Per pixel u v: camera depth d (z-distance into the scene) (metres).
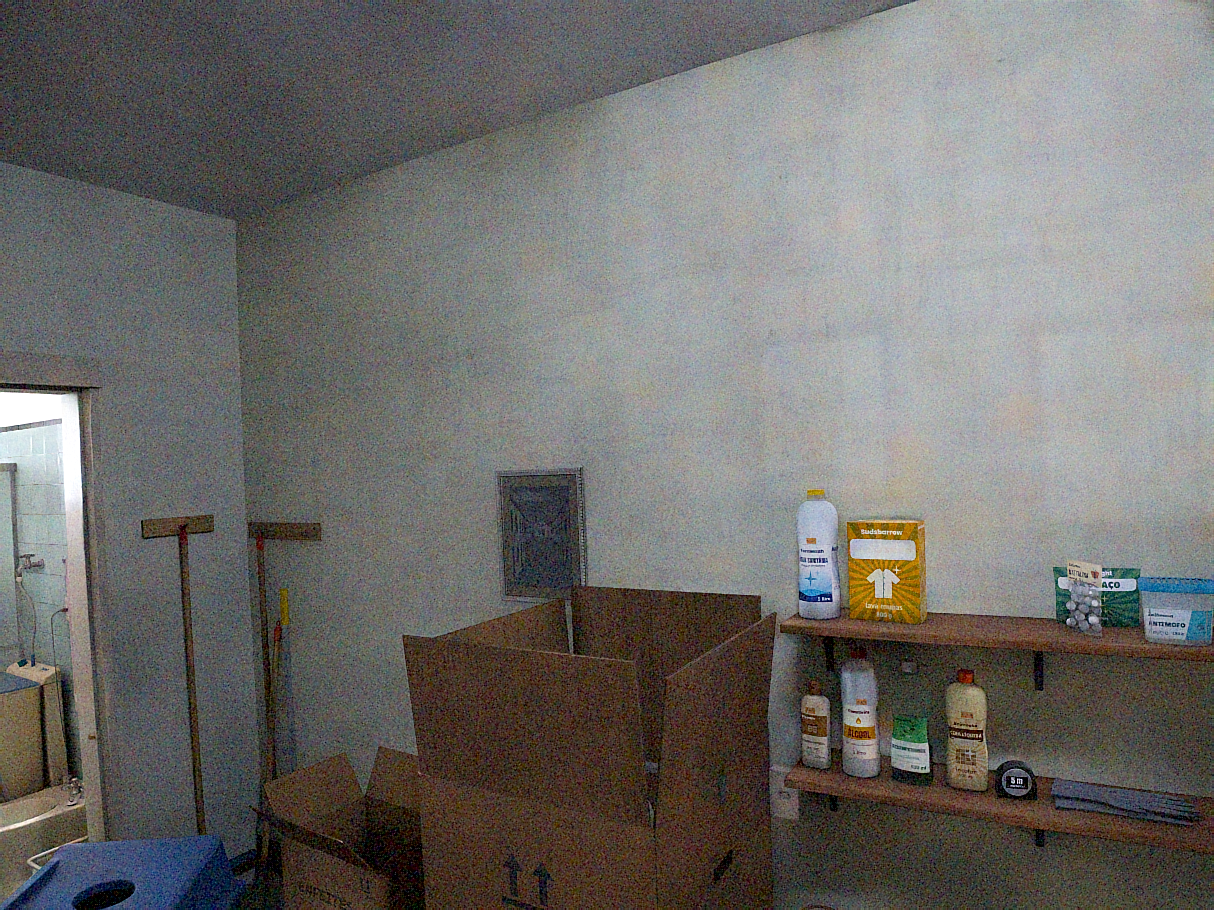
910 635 1.457
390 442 2.460
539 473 2.143
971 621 1.523
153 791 2.520
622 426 2.018
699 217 1.890
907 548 1.533
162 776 2.550
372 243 2.481
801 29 1.719
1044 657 1.524
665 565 1.964
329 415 2.608
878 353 1.680
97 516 2.359
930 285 1.620
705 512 1.903
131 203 2.523
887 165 1.657
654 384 1.967
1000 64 1.533
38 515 3.775
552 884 1.401
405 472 2.429
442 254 2.326
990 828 1.581
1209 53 1.347
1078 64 1.460
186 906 1.738
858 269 1.696
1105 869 1.471
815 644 1.769
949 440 1.609
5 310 2.192
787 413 1.790
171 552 2.615
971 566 1.593
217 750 2.729
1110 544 1.460
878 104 1.662
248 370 2.839
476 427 2.273
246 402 2.849
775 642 1.818
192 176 2.408
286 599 2.429
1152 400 1.418
